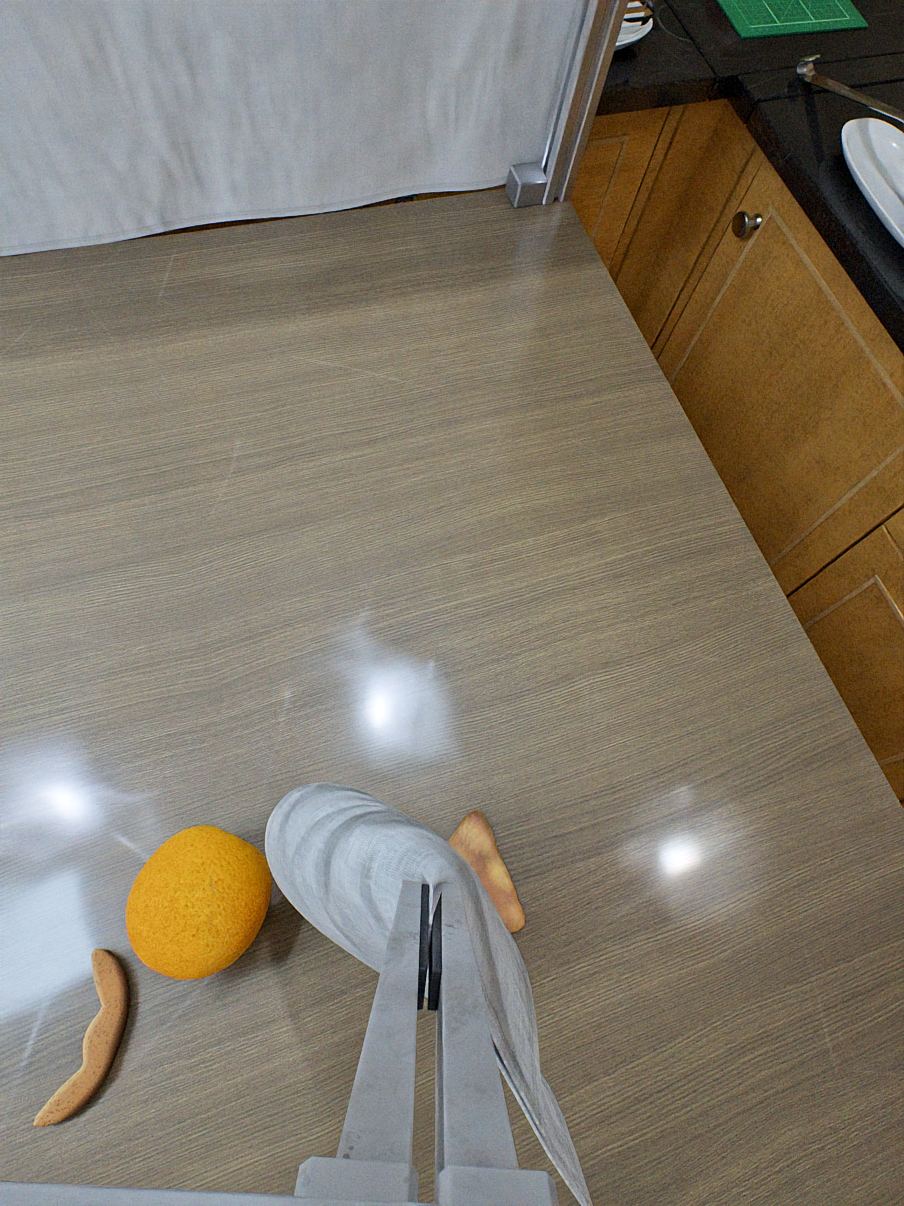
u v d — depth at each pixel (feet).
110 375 2.024
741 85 2.906
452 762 1.740
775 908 1.708
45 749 1.636
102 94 1.862
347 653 1.809
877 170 2.757
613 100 2.815
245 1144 1.413
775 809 1.798
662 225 3.650
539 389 2.198
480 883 0.833
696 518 2.094
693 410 3.880
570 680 1.857
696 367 3.764
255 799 1.652
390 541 1.941
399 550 1.935
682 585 2.005
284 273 2.241
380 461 2.031
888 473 2.875
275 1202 0.311
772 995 1.636
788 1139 1.535
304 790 1.245
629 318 2.354
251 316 2.163
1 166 1.922
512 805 1.720
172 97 1.933
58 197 2.036
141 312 2.117
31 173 1.960
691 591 2.001
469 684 1.819
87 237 2.162
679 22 3.008
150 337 2.089
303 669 1.779
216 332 2.125
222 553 1.867
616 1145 1.491
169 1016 1.475
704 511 2.107
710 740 1.845
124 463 1.928
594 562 1.997
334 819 1.011
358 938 0.927
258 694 1.742
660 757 1.811
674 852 1.727
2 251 2.117
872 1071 1.604
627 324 2.343
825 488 3.189
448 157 2.358
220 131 2.047
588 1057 1.543
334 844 0.926
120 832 1.591
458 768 1.736
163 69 1.870
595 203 3.362
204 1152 1.401
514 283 2.347
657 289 3.897
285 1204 0.310
